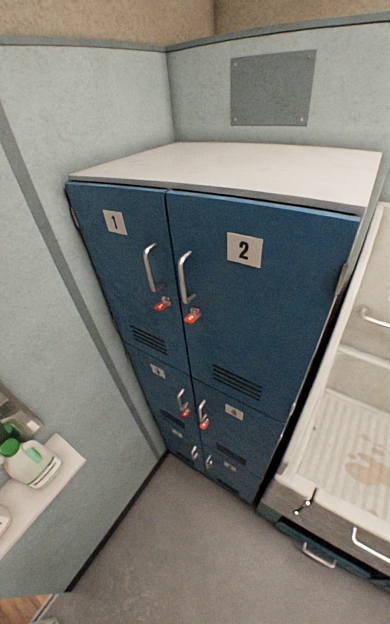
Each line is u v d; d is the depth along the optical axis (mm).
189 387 842
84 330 773
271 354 519
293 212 326
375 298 1025
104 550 1334
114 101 597
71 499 970
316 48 496
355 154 528
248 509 1452
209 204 388
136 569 1265
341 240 313
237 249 409
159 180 433
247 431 805
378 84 479
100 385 915
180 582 1215
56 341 698
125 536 1384
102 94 564
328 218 306
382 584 1015
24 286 574
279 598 1135
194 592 1180
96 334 819
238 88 629
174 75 691
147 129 714
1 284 528
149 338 782
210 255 450
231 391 703
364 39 445
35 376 673
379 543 722
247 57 573
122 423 1118
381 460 1134
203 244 444
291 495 860
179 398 862
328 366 753
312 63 516
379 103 499
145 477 1528
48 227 575
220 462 1180
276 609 1103
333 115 560
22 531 597
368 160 480
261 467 934
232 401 736
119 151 664
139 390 1152
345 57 480
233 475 1200
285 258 373
